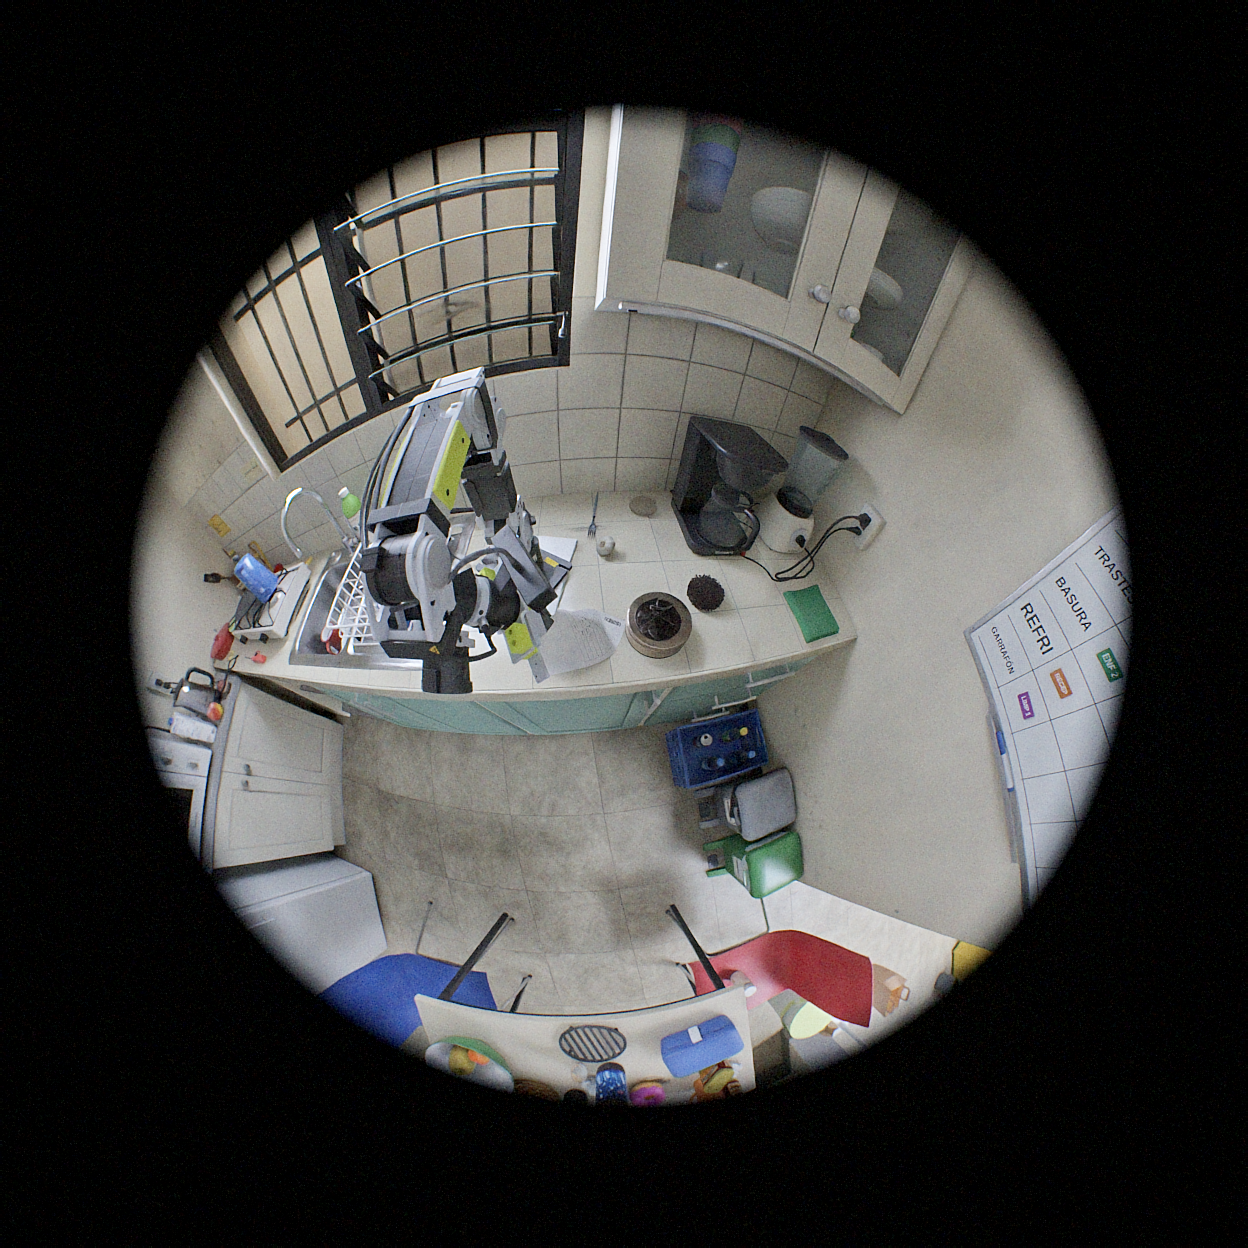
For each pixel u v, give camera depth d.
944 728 0.276
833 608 0.659
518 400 0.510
